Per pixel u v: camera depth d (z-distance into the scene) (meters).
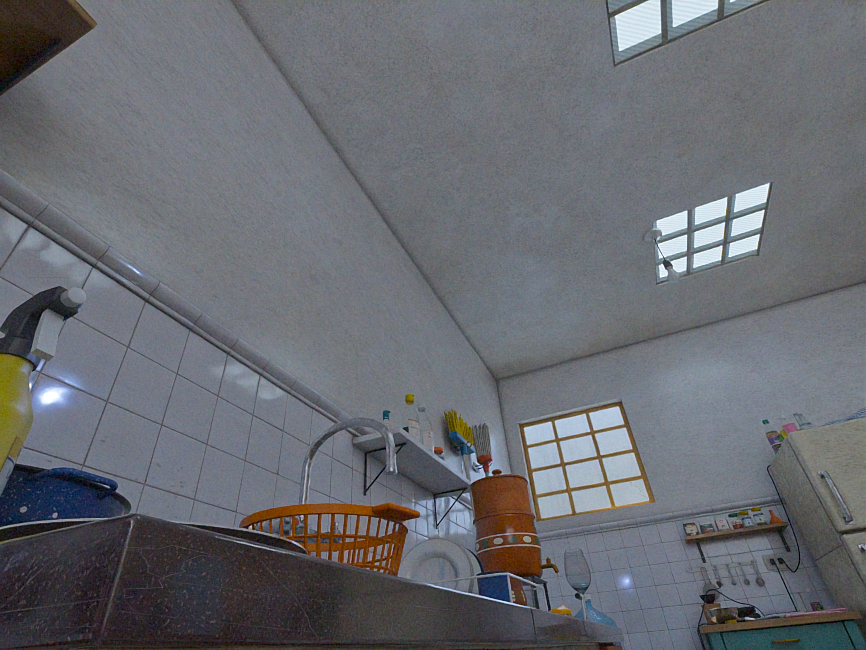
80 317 0.770
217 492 0.925
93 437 0.735
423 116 1.953
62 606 0.149
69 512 0.427
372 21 1.650
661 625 2.575
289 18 1.627
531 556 1.554
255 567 0.200
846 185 2.379
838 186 2.381
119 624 0.143
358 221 2.061
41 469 0.411
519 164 2.172
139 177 0.983
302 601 0.220
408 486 1.733
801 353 3.000
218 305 1.094
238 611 0.185
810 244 2.728
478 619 0.414
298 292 1.435
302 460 1.203
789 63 1.851
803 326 3.079
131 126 1.002
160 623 0.155
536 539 1.605
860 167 2.290
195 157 1.169
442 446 2.216
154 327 0.901
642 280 2.911
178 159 1.110
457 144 2.069
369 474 1.496
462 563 1.200
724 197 2.401
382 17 1.642
